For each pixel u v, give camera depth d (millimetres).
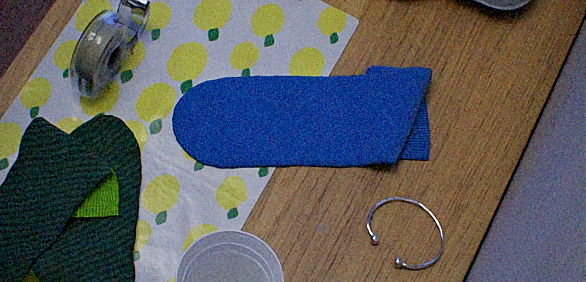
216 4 1070
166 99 1024
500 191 1024
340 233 993
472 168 1030
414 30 1083
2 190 972
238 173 1006
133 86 1030
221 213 989
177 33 1055
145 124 1013
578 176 565
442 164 1029
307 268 978
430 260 991
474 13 1097
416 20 1087
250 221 990
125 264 953
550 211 611
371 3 1090
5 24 2113
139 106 1021
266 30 1067
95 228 963
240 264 908
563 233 517
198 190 995
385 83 1036
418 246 995
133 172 987
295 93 1038
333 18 1079
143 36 1051
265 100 1033
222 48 1053
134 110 1019
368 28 1079
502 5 1084
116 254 954
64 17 1053
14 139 998
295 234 989
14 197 972
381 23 1082
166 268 965
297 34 1068
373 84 1039
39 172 977
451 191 1019
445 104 1054
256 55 1055
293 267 977
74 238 954
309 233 990
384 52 1070
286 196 1002
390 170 1022
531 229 662
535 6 1107
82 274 935
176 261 968
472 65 1073
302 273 975
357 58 1065
